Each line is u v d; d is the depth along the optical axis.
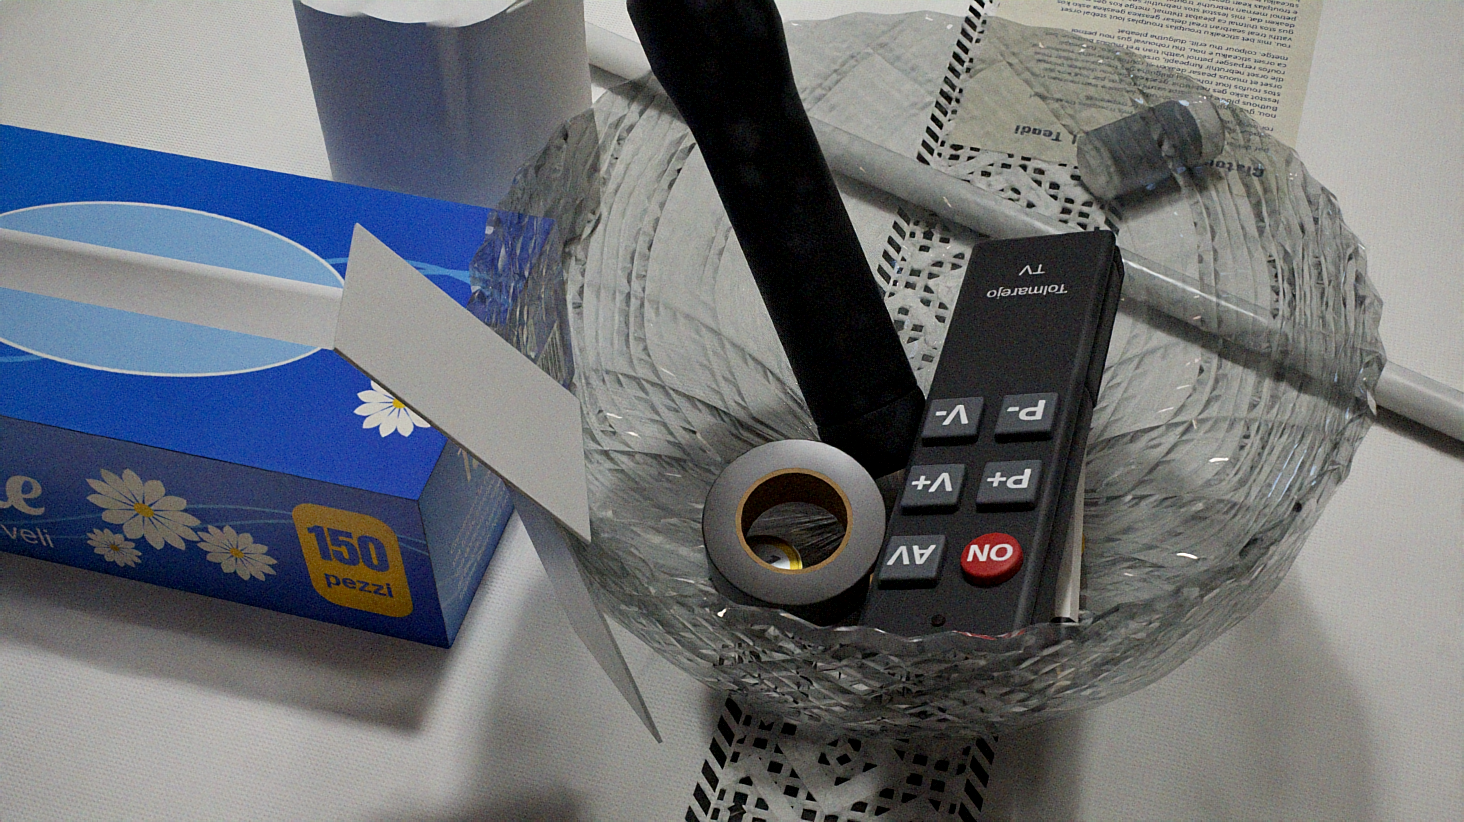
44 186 0.644
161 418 0.574
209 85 0.791
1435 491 0.636
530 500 0.453
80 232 0.629
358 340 0.443
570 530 0.457
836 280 0.565
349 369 0.586
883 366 0.569
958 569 0.511
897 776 0.570
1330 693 0.586
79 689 0.597
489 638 0.606
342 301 0.453
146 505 0.590
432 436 0.567
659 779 0.571
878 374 0.568
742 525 0.563
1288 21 0.802
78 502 0.599
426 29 0.634
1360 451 0.648
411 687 0.595
